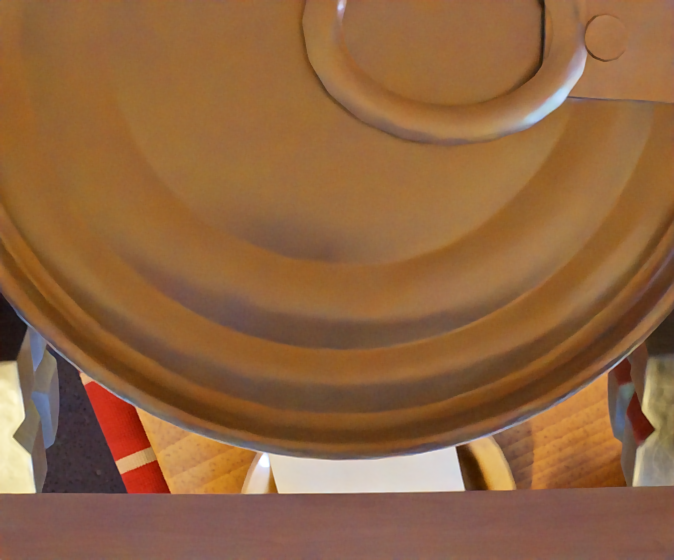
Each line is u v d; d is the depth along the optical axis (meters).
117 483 1.425
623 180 0.132
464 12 0.129
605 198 0.132
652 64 0.130
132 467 0.759
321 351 0.132
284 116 0.129
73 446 1.428
